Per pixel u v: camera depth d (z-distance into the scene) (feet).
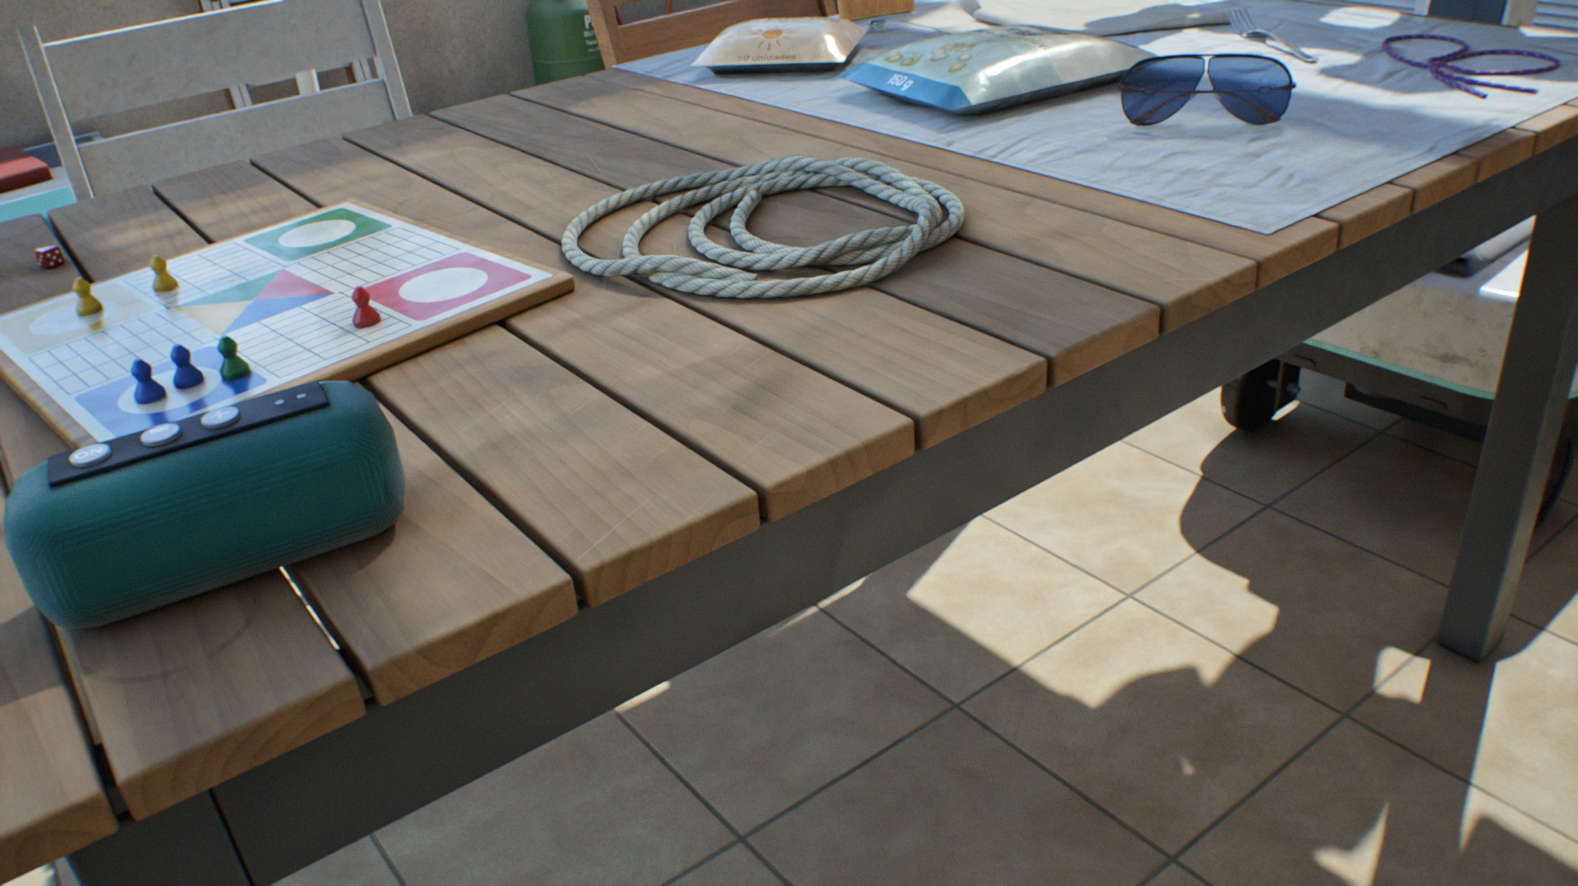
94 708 1.565
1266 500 6.057
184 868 1.642
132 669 1.631
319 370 2.353
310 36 4.937
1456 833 4.141
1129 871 4.151
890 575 5.789
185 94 4.733
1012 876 4.182
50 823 1.401
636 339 2.445
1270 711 4.762
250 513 1.715
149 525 1.651
